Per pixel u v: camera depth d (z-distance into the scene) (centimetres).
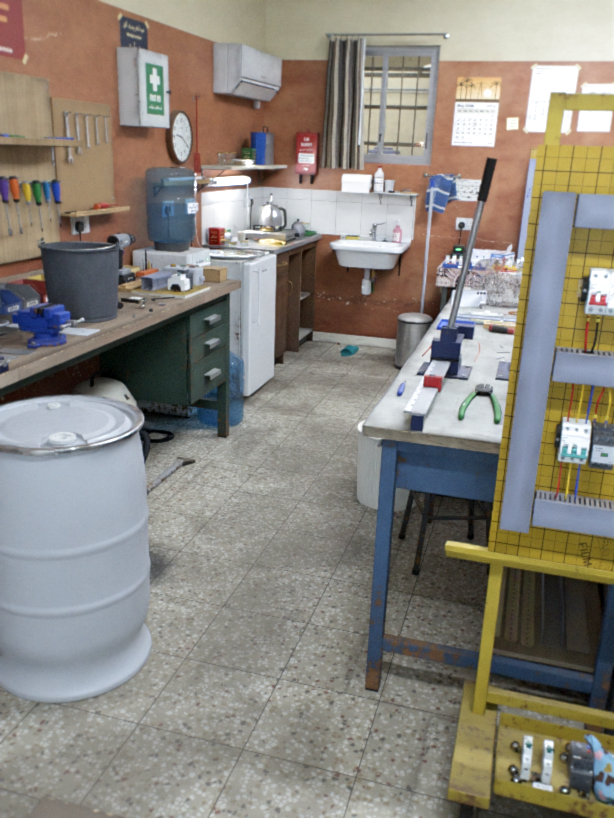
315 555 301.6
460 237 583.1
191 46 467.7
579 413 162.8
